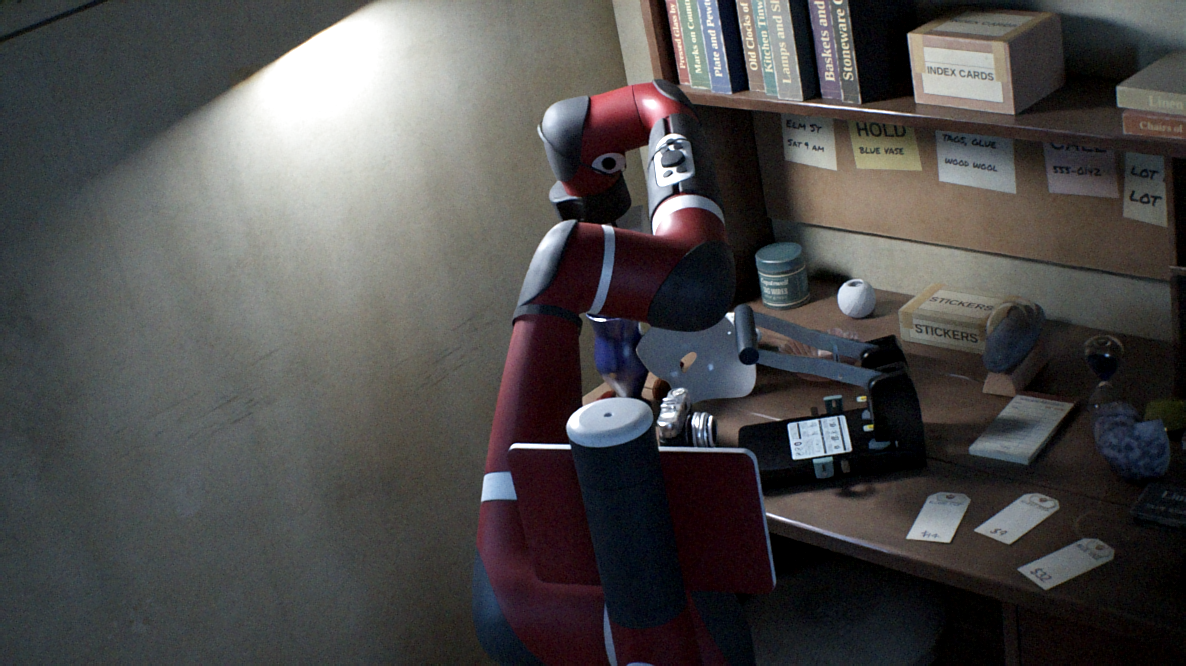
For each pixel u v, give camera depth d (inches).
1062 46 90.11
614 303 76.80
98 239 86.39
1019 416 88.53
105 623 90.43
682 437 90.54
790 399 95.68
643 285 76.50
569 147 90.37
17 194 82.54
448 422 106.91
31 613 86.90
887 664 91.49
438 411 106.12
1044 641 78.17
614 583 64.70
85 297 86.39
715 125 104.49
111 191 86.49
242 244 93.14
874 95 92.65
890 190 101.94
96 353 87.42
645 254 76.69
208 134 90.29
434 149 102.29
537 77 107.60
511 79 105.97
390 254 101.13
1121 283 94.15
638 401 63.64
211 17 89.13
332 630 102.59
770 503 86.20
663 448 64.12
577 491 65.90
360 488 102.42
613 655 69.17
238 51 90.78
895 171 101.05
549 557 67.99
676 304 76.79
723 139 105.28
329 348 98.90
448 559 108.89
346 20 95.77
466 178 104.60
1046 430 86.74
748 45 95.98
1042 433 86.56
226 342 93.44
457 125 103.32
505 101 105.91
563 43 108.79
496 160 106.20
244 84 91.42
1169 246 83.61
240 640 97.49
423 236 102.81
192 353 91.88
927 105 89.85
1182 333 85.65
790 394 96.21
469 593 110.81
